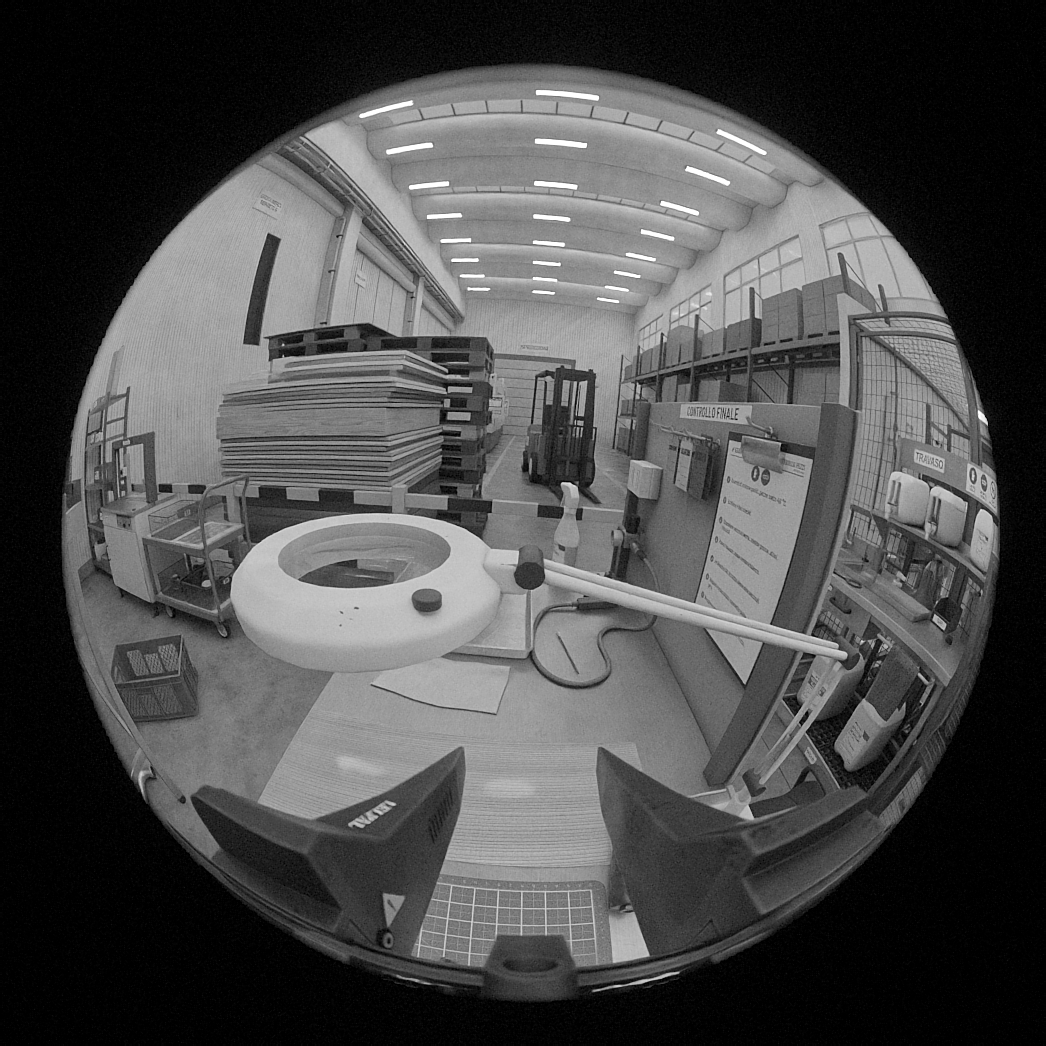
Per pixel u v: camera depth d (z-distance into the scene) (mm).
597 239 9798
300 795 351
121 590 1733
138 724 854
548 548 3943
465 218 9216
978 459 627
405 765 450
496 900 268
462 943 200
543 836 364
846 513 304
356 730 494
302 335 3300
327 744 452
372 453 2148
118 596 1716
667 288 12860
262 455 2128
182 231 1488
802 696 1545
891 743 1007
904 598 1078
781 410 417
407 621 183
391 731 507
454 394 3549
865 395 1771
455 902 258
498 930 225
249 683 1534
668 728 559
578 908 260
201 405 3712
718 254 8236
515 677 677
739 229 6691
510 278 15174
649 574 936
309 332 3229
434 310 13890
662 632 804
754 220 5877
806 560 331
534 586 242
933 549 1100
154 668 1300
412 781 78
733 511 525
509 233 9816
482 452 4147
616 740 536
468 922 232
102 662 462
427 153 5222
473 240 10330
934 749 423
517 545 3951
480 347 3350
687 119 2694
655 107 2589
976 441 615
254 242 3460
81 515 416
